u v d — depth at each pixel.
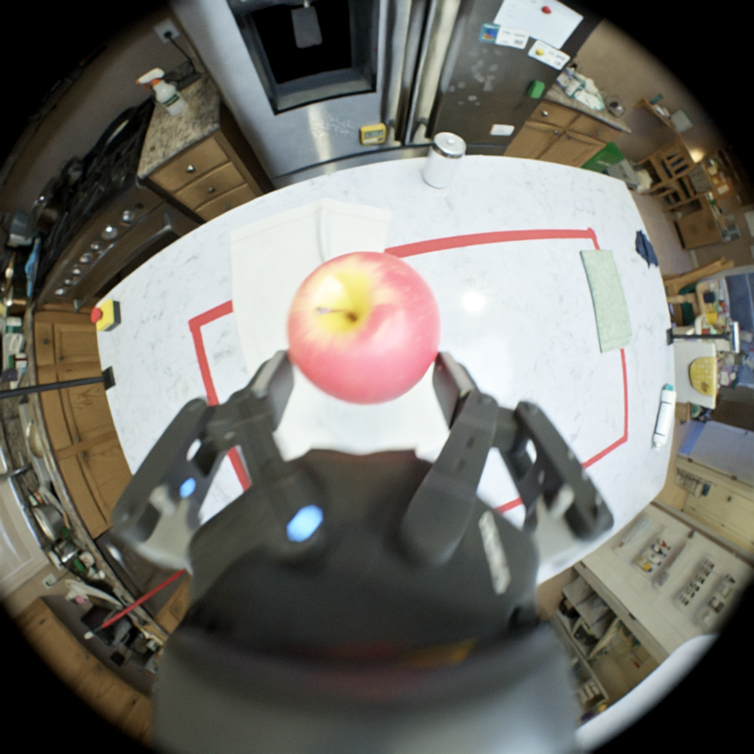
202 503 0.069
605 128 0.435
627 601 0.679
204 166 0.555
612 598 0.832
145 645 0.547
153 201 0.544
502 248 0.456
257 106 0.307
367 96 0.363
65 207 0.353
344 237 0.452
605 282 0.445
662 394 0.482
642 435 0.507
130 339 0.467
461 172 0.436
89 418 0.854
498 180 0.437
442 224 0.452
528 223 0.449
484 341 0.476
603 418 0.497
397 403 0.482
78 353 0.828
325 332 0.097
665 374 0.488
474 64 0.241
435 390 0.126
